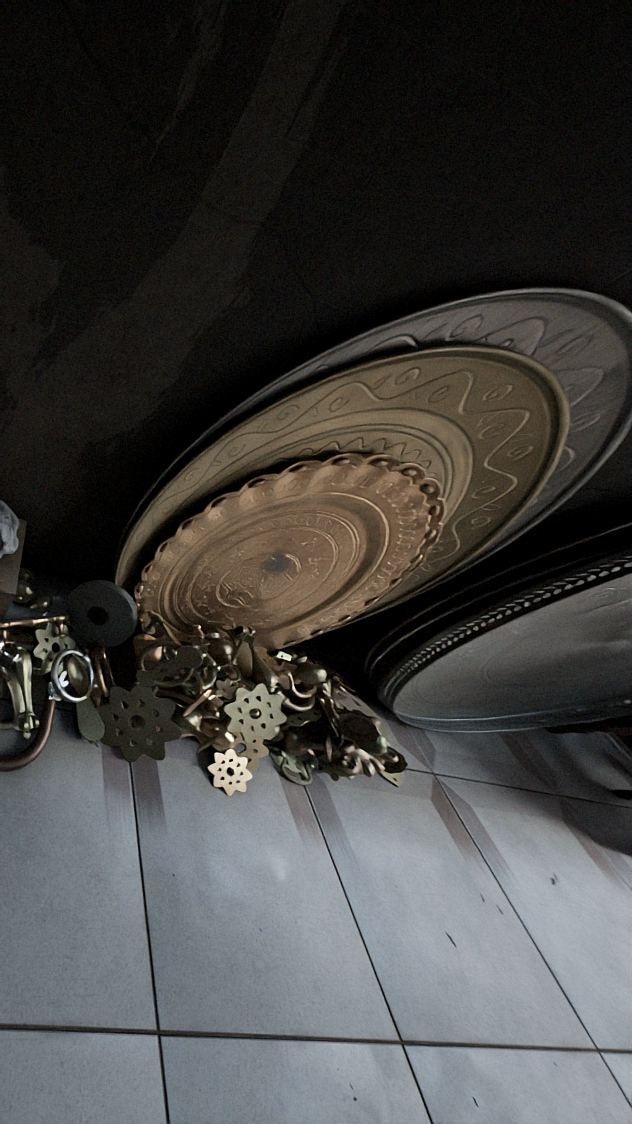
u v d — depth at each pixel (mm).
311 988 424
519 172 225
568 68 193
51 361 361
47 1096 328
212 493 442
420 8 184
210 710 520
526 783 706
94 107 223
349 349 308
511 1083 417
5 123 233
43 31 203
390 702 660
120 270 291
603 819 699
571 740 820
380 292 283
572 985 499
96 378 370
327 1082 379
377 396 340
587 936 547
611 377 307
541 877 588
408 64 198
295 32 194
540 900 564
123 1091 341
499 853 596
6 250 289
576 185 226
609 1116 420
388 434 369
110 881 440
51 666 531
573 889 590
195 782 542
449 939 495
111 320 323
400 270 271
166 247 276
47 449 457
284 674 544
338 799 584
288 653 721
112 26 199
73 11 196
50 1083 333
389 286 279
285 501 433
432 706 705
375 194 240
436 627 597
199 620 619
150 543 512
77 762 517
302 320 305
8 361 366
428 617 595
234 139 227
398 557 473
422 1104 387
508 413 338
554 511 444
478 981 473
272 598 562
